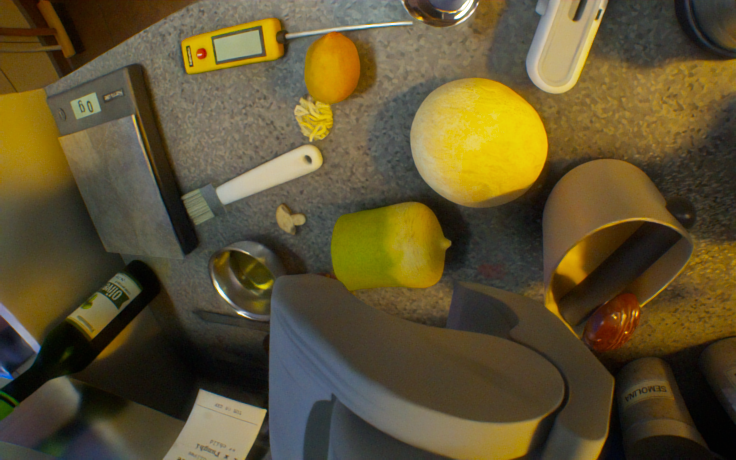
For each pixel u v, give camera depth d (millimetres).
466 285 171
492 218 360
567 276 329
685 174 280
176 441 315
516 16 270
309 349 100
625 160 295
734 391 201
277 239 448
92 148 430
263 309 466
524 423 69
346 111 351
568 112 294
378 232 334
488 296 148
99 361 512
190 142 420
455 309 177
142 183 427
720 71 237
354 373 84
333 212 408
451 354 96
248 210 441
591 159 305
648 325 360
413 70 317
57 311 461
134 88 380
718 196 278
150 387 595
